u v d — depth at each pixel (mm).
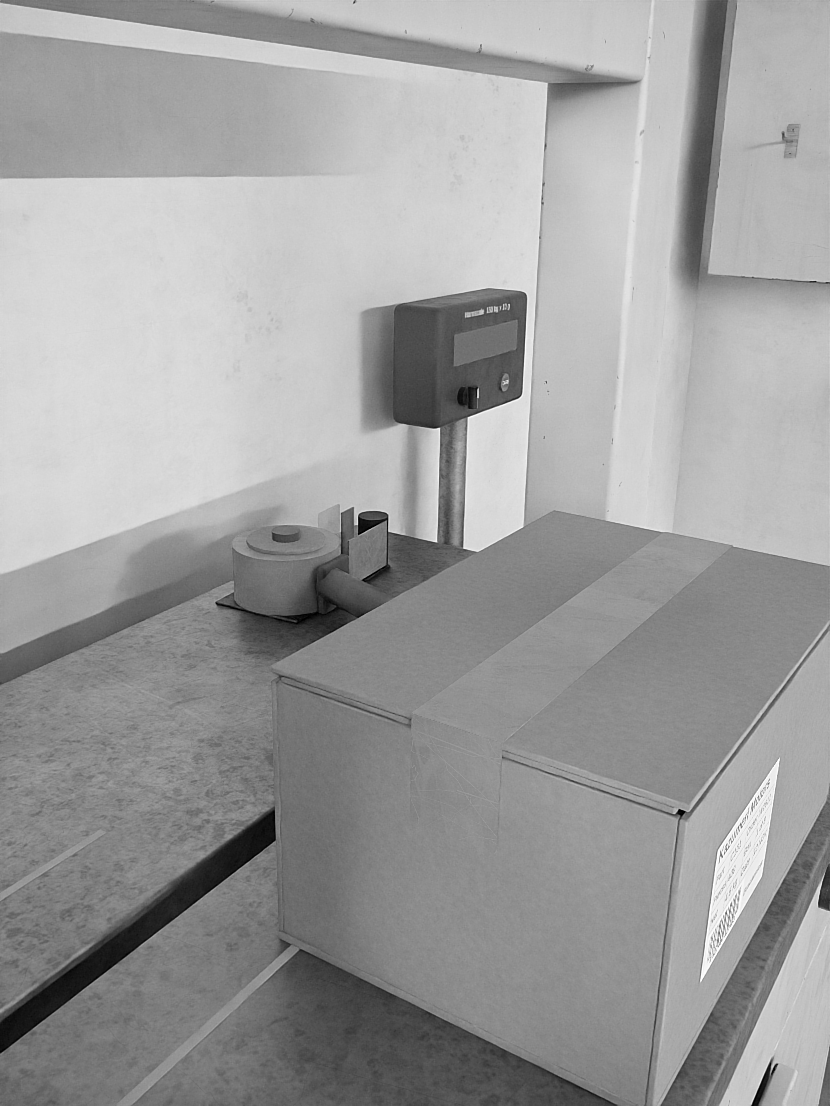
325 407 1344
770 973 598
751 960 598
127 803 729
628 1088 498
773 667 560
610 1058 498
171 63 1028
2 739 804
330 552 1028
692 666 559
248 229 1163
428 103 1404
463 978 536
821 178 2067
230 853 695
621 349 950
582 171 923
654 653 573
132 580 1119
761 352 2420
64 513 1025
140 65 997
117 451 1067
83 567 1059
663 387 2391
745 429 2487
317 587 1017
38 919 618
